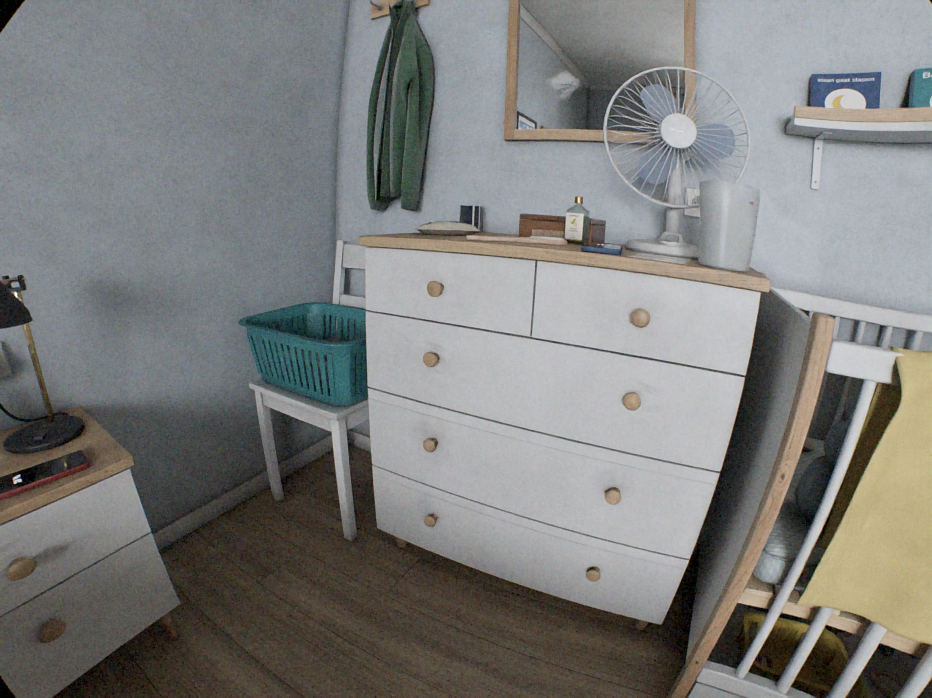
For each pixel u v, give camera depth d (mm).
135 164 902
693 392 764
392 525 1220
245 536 1257
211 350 1260
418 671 869
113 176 858
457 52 1270
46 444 668
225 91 1079
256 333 1257
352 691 794
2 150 666
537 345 887
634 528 880
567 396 883
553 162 1237
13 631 541
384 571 1196
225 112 1105
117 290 936
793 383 563
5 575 526
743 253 1056
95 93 775
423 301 985
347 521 1286
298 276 1546
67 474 606
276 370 1324
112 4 762
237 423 1391
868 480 453
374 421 1144
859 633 544
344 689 796
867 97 775
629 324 793
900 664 783
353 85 1477
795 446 516
